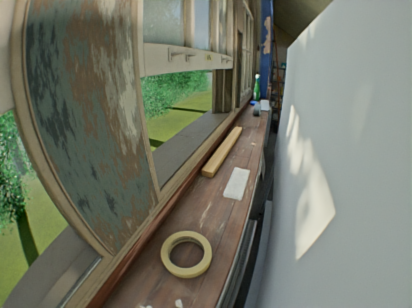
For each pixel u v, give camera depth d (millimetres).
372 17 73
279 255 405
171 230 357
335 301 91
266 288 388
